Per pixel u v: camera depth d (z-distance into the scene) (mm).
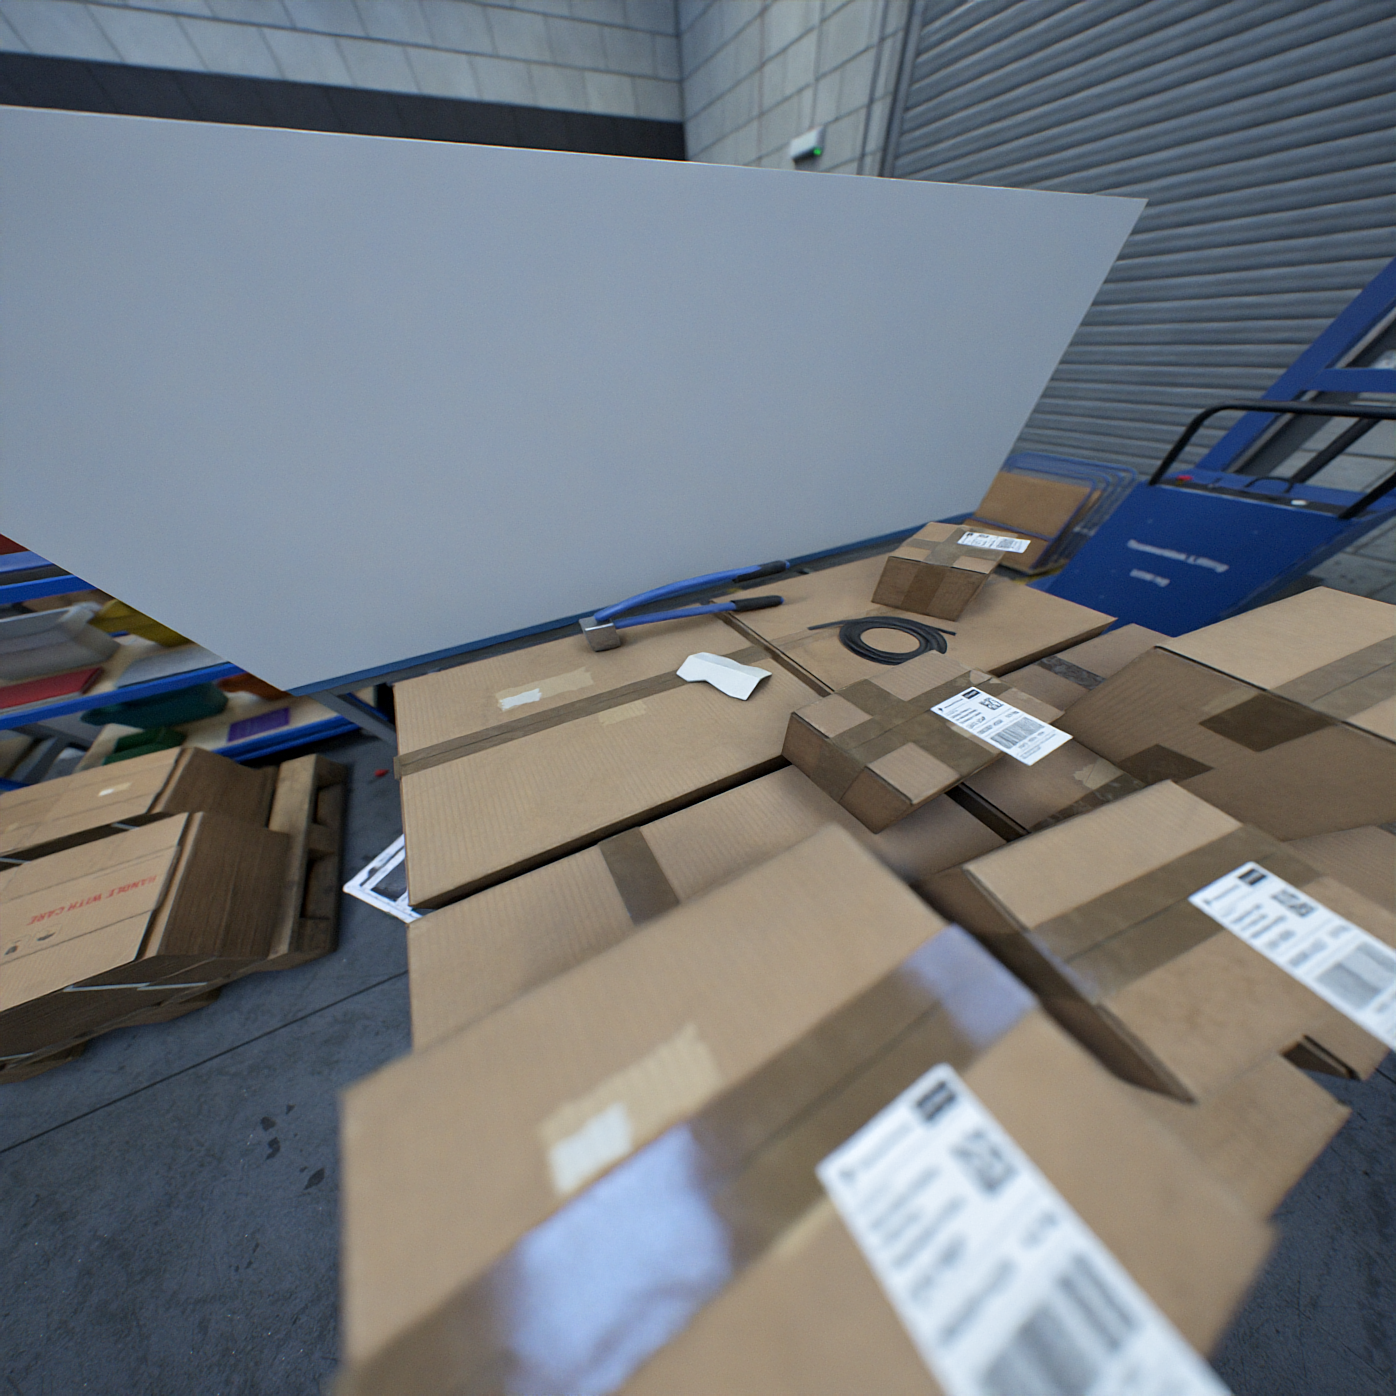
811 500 943
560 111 3392
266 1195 731
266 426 481
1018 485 2146
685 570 938
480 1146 166
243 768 1237
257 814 1192
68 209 339
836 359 717
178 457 470
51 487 446
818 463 872
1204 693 378
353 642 726
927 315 728
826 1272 141
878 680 453
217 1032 912
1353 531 1126
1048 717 401
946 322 754
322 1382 596
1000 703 416
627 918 377
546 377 560
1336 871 381
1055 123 2006
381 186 394
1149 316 2068
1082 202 696
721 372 652
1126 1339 128
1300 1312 604
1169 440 2224
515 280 479
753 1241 146
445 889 405
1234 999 232
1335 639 389
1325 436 1861
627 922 374
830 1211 150
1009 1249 142
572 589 843
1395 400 1690
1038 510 2131
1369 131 1459
